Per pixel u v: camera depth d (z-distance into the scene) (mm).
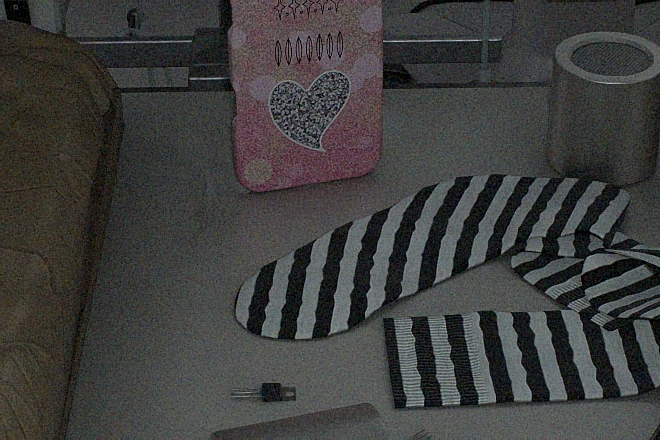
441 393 727
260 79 836
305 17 825
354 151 875
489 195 865
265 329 769
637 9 2893
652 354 749
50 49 858
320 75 845
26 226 711
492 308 785
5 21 903
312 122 858
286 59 835
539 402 725
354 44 841
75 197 747
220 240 837
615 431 708
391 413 720
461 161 900
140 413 722
